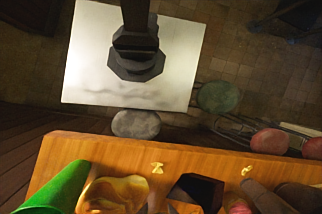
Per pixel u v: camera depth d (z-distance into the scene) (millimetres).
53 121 814
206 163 275
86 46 354
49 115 908
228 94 622
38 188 230
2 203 293
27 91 1026
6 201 301
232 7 1205
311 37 1364
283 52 1333
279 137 694
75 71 356
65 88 357
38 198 143
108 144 240
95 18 350
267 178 304
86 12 345
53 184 165
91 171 241
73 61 353
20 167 404
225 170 284
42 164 227
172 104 407
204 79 1238
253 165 294
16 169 394
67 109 1083
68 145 230
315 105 1464
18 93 1018
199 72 1221
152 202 266
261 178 301
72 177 184
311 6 1217
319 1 1151
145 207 134
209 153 278
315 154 745
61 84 1057
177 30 386
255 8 1238
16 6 693
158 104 400
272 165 302
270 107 1378
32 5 775
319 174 327
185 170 270
